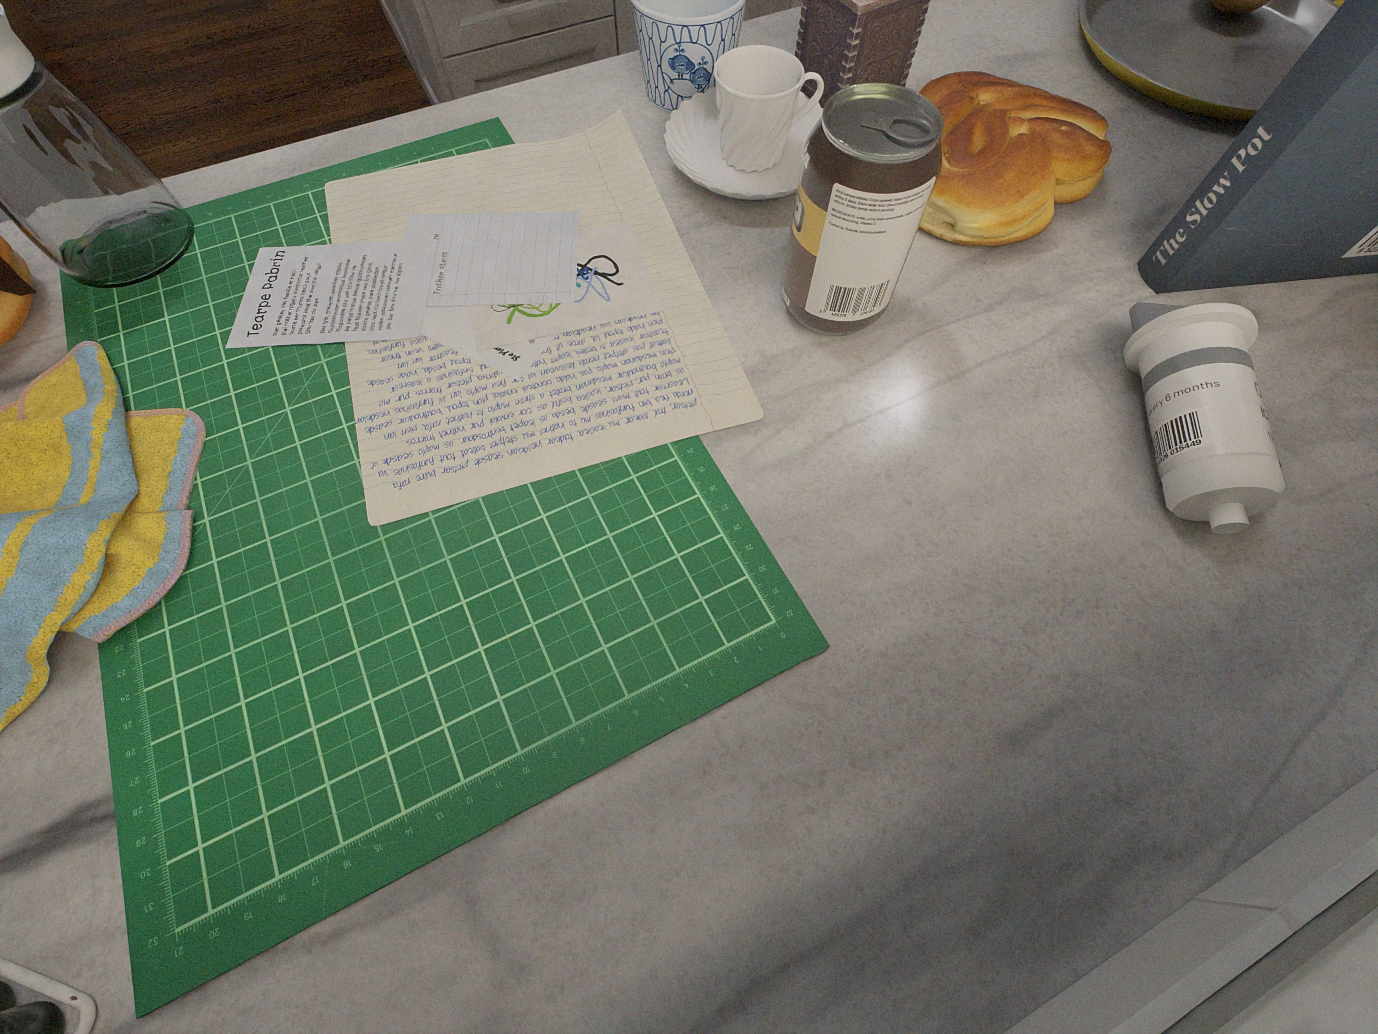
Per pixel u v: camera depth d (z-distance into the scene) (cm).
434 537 31.8
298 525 32.0
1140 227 42.6
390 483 33.1
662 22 42.0
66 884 25.2
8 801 26.5
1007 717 28.2
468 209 42.6
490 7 149.8
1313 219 35.8
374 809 26.2
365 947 24.3
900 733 27.9
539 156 45.2
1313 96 29.6
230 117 196.5
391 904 24.9
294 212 42.5
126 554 29.6
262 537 31.7
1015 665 29.3
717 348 37.6
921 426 35.2
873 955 24.3
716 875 25.4
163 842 25.6
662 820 26.3
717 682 28.6
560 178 44.2
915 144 28.6
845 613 30.4
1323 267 39.5
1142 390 34.7
